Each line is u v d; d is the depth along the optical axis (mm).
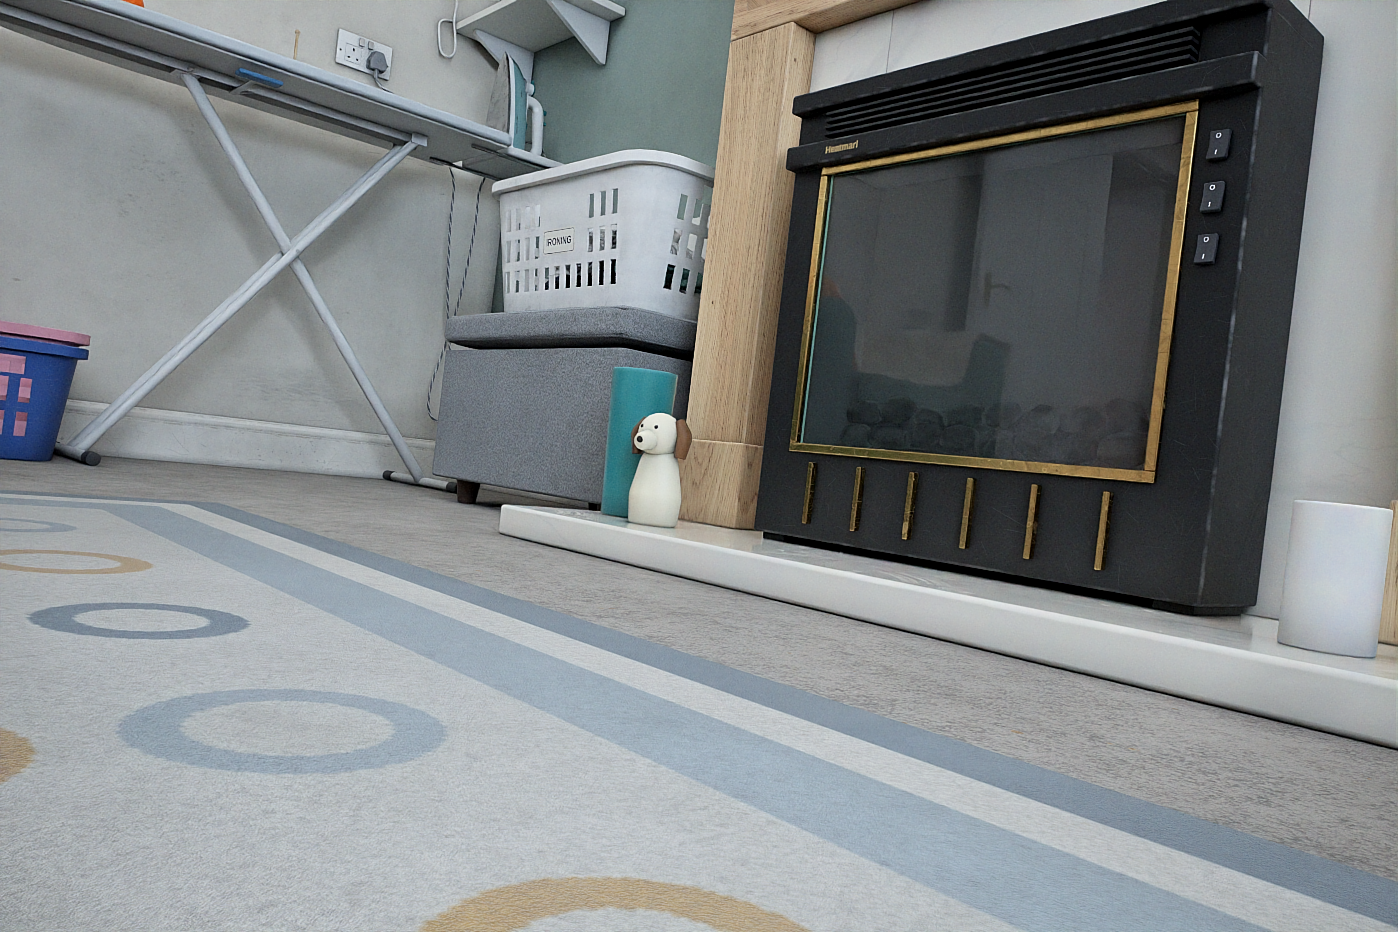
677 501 1416
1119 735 630
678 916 287
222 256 2538
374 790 360
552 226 2015
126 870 276
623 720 495
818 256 1372
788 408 1396
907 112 1269
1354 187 1039
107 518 1082
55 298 2315
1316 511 815
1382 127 1025
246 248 2573
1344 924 340
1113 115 1078
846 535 1304
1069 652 855
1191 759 588
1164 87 1025
